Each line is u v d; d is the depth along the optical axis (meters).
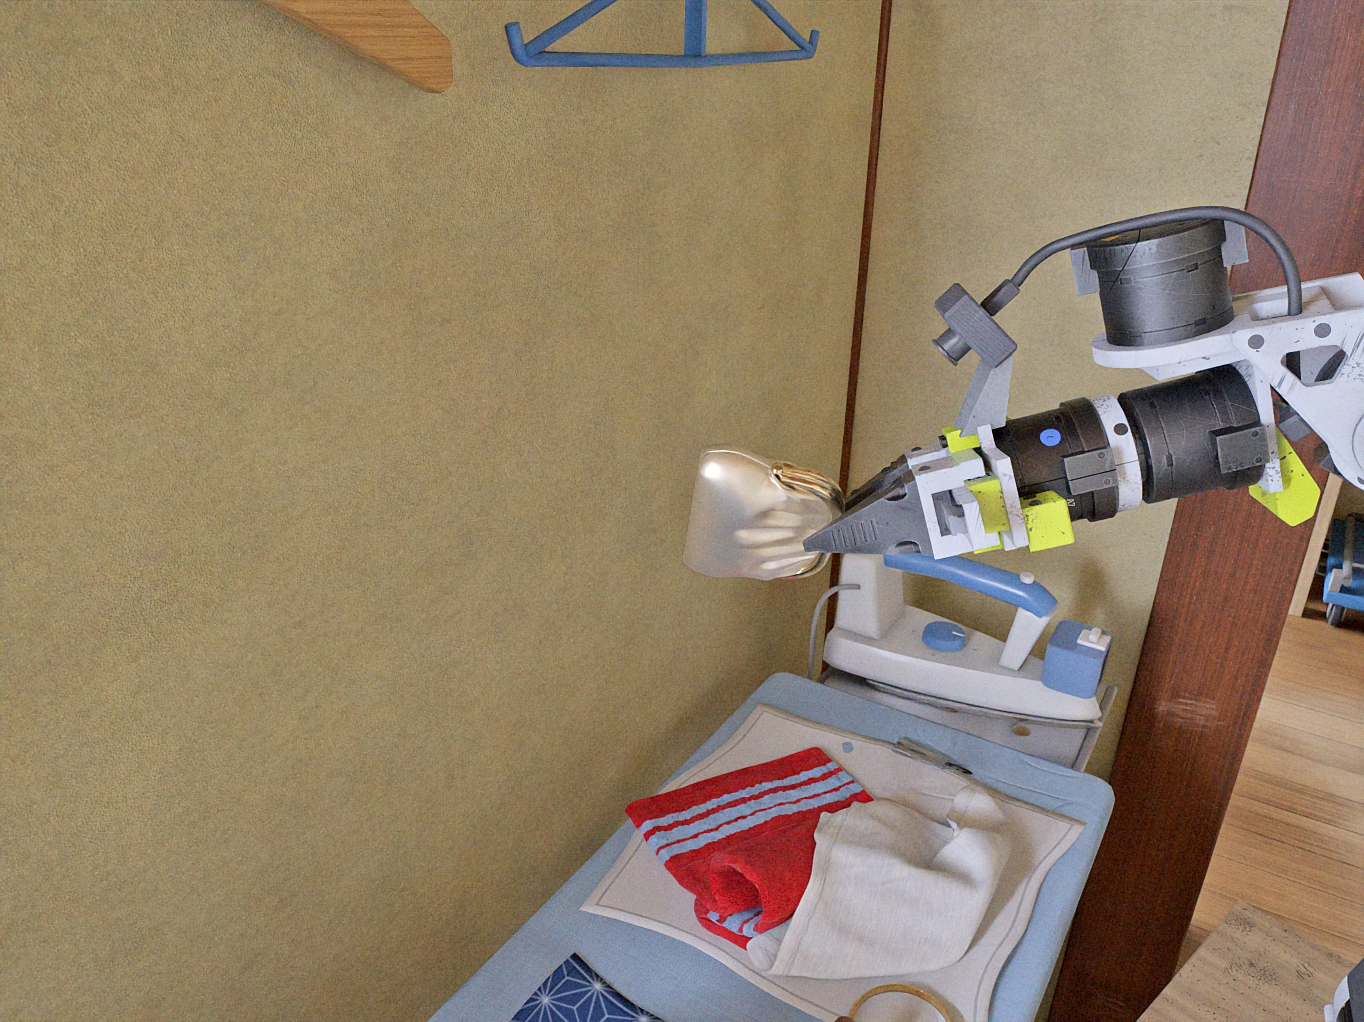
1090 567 1.160
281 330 0.534
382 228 0.575
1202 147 0.961
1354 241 0.917
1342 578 2.570
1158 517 1.102
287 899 0.635
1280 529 1.034
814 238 1.054
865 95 1.077
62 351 0.440
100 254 0.443
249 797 0.590
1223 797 1.162
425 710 0.707
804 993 0.708
